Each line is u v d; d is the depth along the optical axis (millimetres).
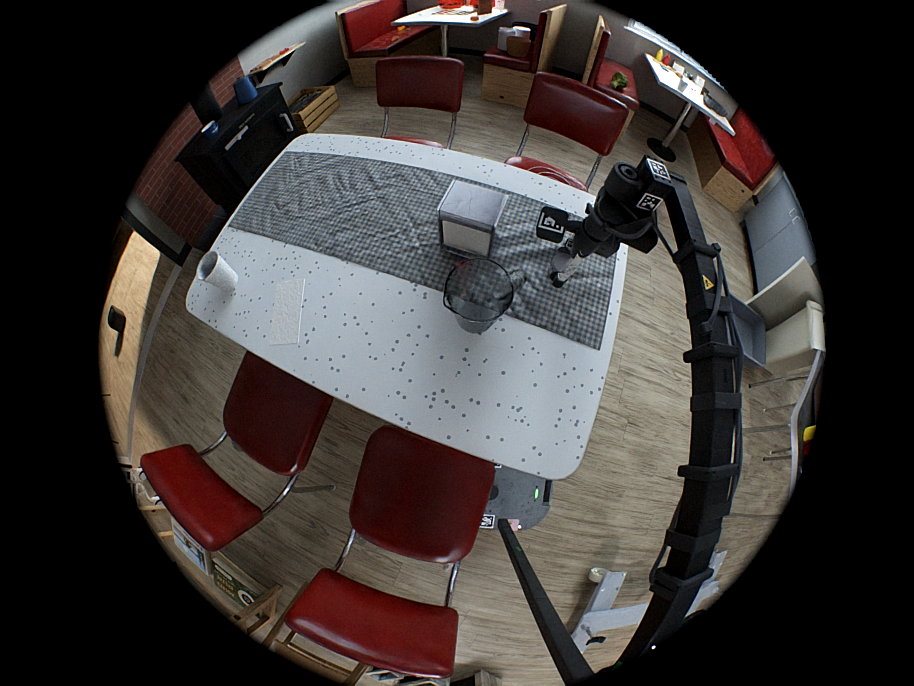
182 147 986
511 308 638
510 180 740
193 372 1319
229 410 815
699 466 212
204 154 830
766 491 1118
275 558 1069
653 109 2033
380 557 1117
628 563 1092
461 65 828
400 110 1888
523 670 884
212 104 792
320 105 1719
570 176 1090
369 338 617
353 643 361
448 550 727
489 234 560
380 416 576
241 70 986
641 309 1456
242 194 1239
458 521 752
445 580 1092
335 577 564
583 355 614
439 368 603
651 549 1106
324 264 664
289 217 705
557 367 607
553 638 308
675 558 191
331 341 614
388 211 704
